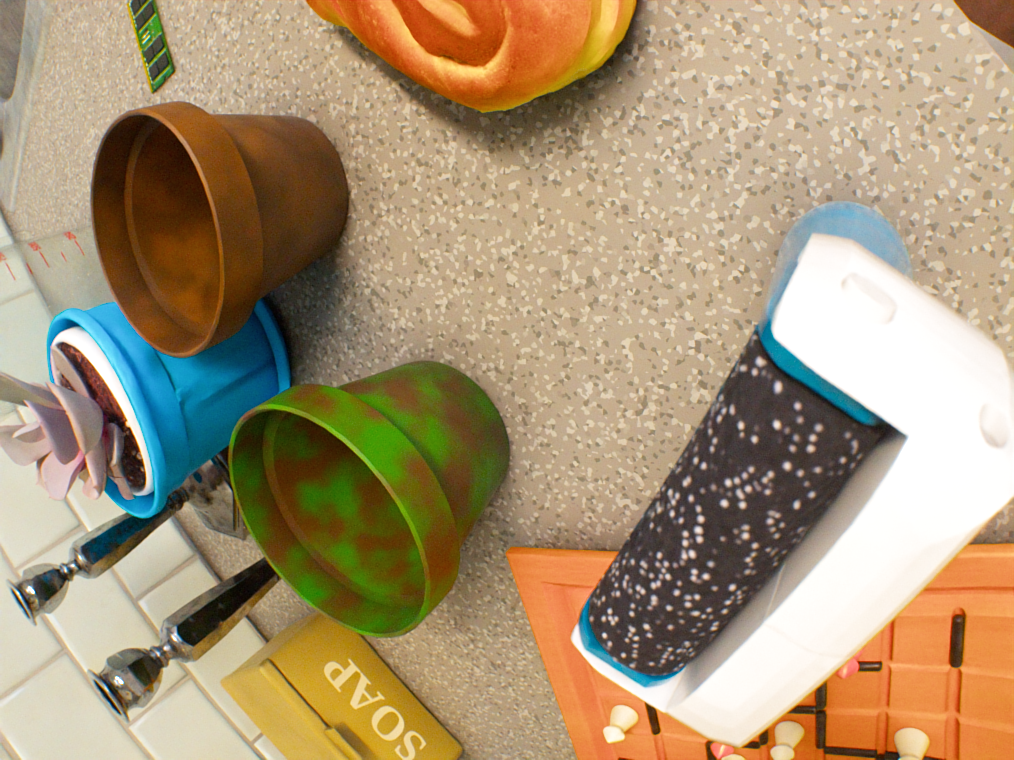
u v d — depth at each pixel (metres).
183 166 0.307
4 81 0.505
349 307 0.341
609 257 0.258
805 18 0.182
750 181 0.217
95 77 0.394
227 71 0.324
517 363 0.300
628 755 0.340
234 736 0.485
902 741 0.234
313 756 0.425
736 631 0.086
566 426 0.299
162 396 0.308
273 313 0.375
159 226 0.311
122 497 0.357
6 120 0.493
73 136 0.436
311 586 0.308
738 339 0.242
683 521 0.082
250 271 0.253
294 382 0.388
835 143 0.195
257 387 0.369
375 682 0.446
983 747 0.221
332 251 0.333
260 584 0.375
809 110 0.195
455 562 0.259
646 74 0.221
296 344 0.374
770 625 0.075
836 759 0.265
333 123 0.301
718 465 0.077
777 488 0.072
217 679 0.504
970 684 0.215
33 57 0.427
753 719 0.083
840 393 0.066
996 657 0.205
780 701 0.080
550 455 0.310
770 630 0.075
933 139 0.175
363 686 0.438
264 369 0.371
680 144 0.225
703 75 0.210
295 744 0.433
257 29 0.303
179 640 0.324
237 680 0.436
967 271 0.184
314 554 0.318
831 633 0.071
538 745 0.410
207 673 0.501
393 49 0.223
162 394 0.308
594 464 0.299
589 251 0.261
